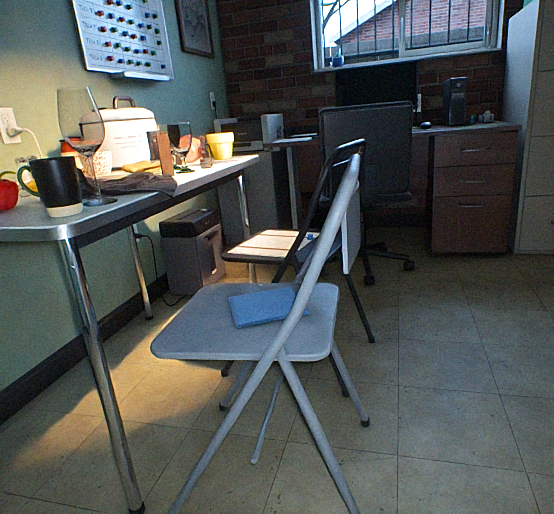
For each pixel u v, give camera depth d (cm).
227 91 317.7
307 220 118.9
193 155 158.7
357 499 99.8
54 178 74.3
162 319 202.3
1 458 123.5
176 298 225.2
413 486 101.8
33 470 117.9
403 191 203.4
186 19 255.9
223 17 300.5
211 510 100.6
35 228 71.5
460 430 117.6
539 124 218.0
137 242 210.6
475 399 129.1
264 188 288.6
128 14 200.7
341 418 126.5
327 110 192.4
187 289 225.0
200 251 220.1
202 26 276.6
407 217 313.5
